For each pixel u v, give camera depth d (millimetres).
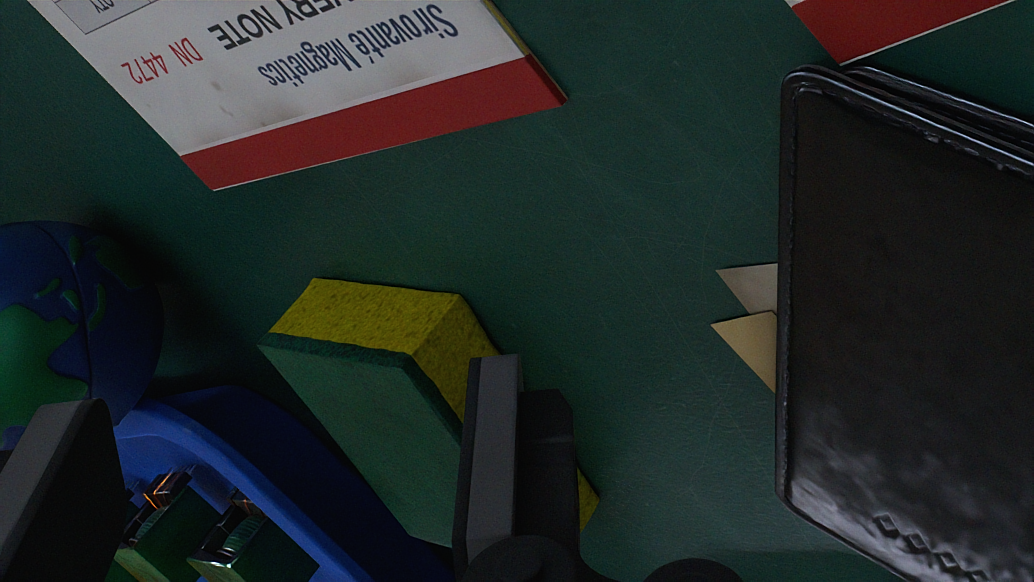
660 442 334
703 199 259
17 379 378
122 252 410
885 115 206
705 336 291
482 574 152
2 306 381
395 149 306
